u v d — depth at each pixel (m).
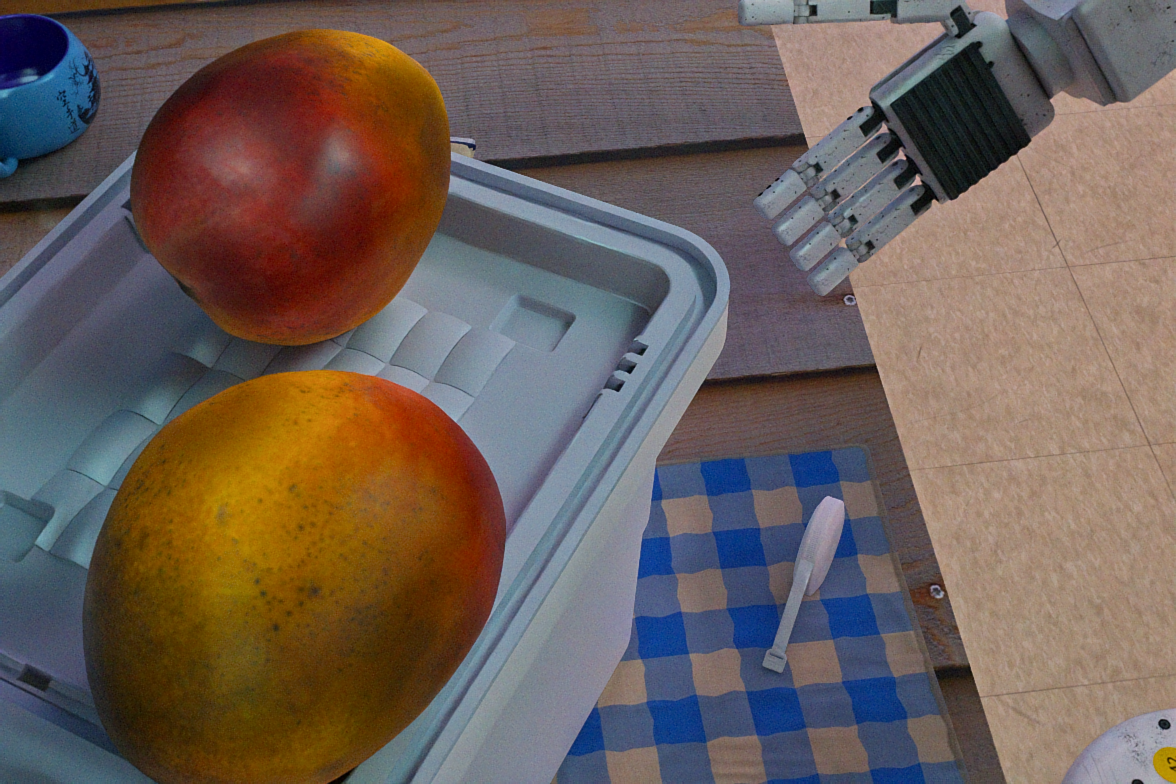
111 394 0.636
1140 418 1.882
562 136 1.107
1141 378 1.923
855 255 0.913
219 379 0.636
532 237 0.675
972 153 0.892
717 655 0.826
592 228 0.668
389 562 0.460
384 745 0.488
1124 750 1.179
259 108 0.567
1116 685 1.644
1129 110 2.260
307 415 0.473
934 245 2.083
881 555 0.866
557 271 0.677
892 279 2.043
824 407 0.938
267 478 0.458
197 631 0.444
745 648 0.828
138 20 1.205
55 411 0.631
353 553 0.456
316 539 0.453
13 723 0.511
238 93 0.571
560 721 0.742
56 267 0.658
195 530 0.453
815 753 0.787
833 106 2.277
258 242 0.561
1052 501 1.802
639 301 0.665
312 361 0.641
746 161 1.086
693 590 0.853
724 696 0.810
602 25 1.192
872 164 0.892
